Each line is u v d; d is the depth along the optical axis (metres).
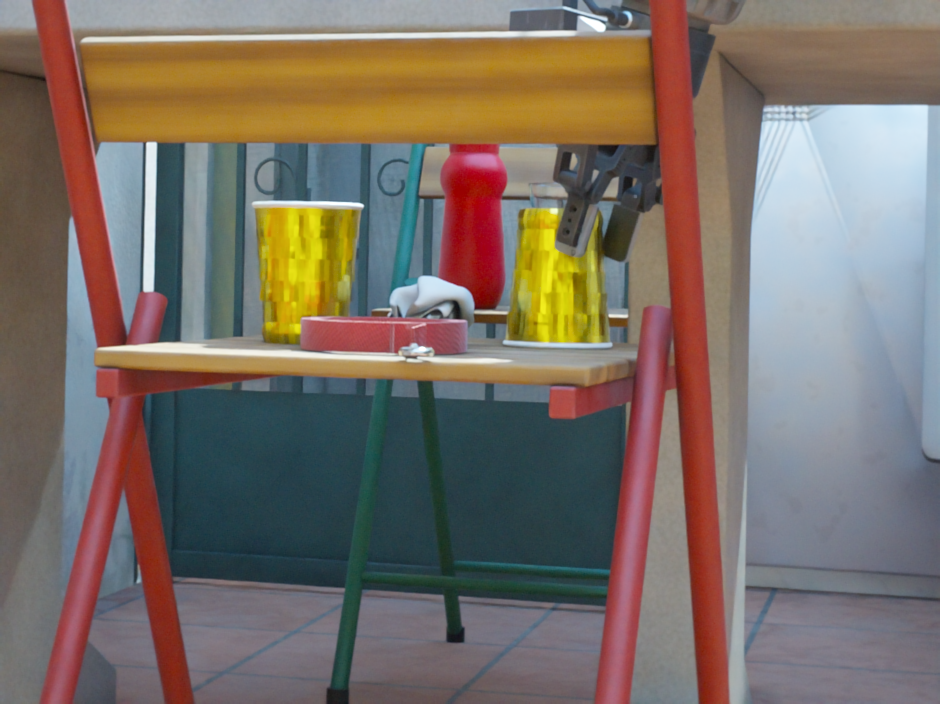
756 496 3.350
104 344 1.450
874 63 1.798
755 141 2.067
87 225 1.414
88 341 3.081
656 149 1.476
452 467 3.177
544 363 1.269
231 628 2.912
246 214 3.288
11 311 2.073
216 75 1.355
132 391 1.347
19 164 2.085
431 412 2.687
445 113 1.319
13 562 2.087
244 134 1.367
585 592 2.407
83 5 1.696
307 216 1.440
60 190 2.183
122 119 1.389
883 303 3.297
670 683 1.853
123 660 2.671
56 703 1.327
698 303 1.310
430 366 1.272
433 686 2.549
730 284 1.849
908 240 3.287
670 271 1.306
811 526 3.324
